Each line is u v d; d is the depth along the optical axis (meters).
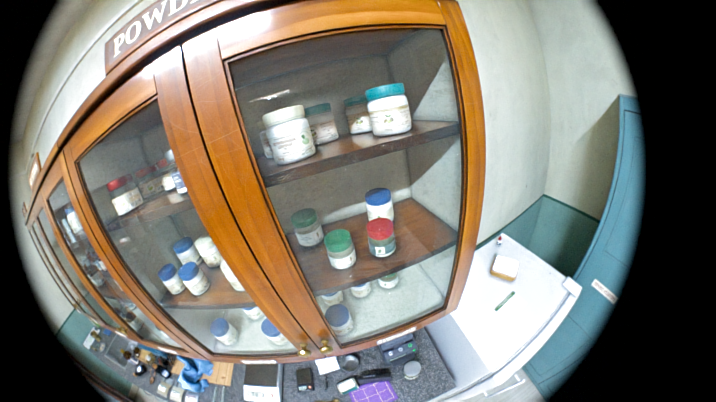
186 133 0.190
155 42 0.139
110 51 0.121
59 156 0.138
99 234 0.201
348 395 0.434
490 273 0.545
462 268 0.324
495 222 0.713
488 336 0.323
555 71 0.469
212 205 0.218
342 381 0.508
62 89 0.250
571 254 0.479
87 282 0.227
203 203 0.216
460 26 0.190
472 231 0.294
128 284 0.240
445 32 0.195
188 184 0.207
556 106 0.548
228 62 0.180
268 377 0.518
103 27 0.249
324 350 0.303
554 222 0.667
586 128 0.364
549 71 0.512
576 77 0.338
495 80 0.515
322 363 0.601
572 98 0.414
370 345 0.372
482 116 0.232
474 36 0.460
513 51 0.486
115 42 0.120
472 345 0.329
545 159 0.684
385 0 0.174
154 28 0.132
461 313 0.458
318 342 0.335
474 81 0.215
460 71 0.209
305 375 0.549
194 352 0.332
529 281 0.398
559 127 0.564
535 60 0.507
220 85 0.182
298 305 0.285
